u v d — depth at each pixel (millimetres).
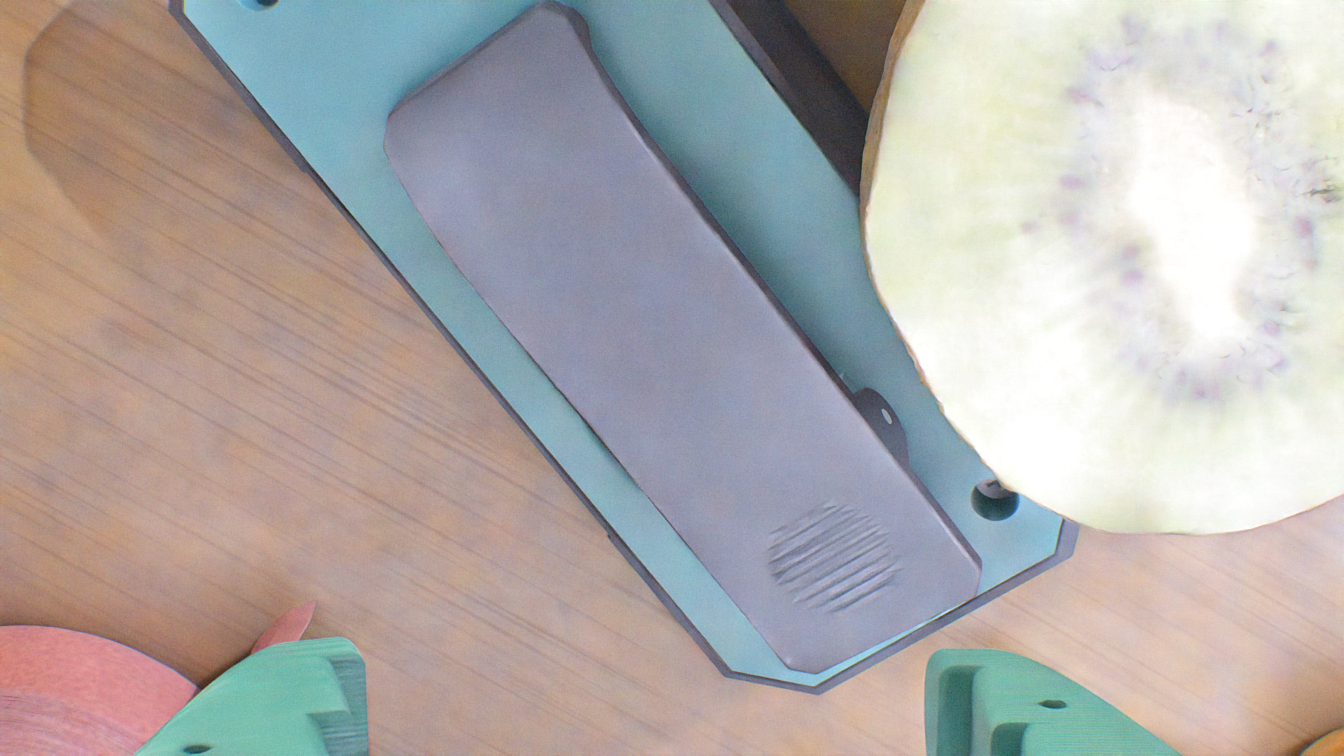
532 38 230
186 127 263
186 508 284
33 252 272
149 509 284
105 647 291
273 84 241
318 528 282
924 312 215
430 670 288
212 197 266
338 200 245
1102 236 213
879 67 249
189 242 269
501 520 278
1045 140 210
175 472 282
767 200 239
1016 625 274
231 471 281
